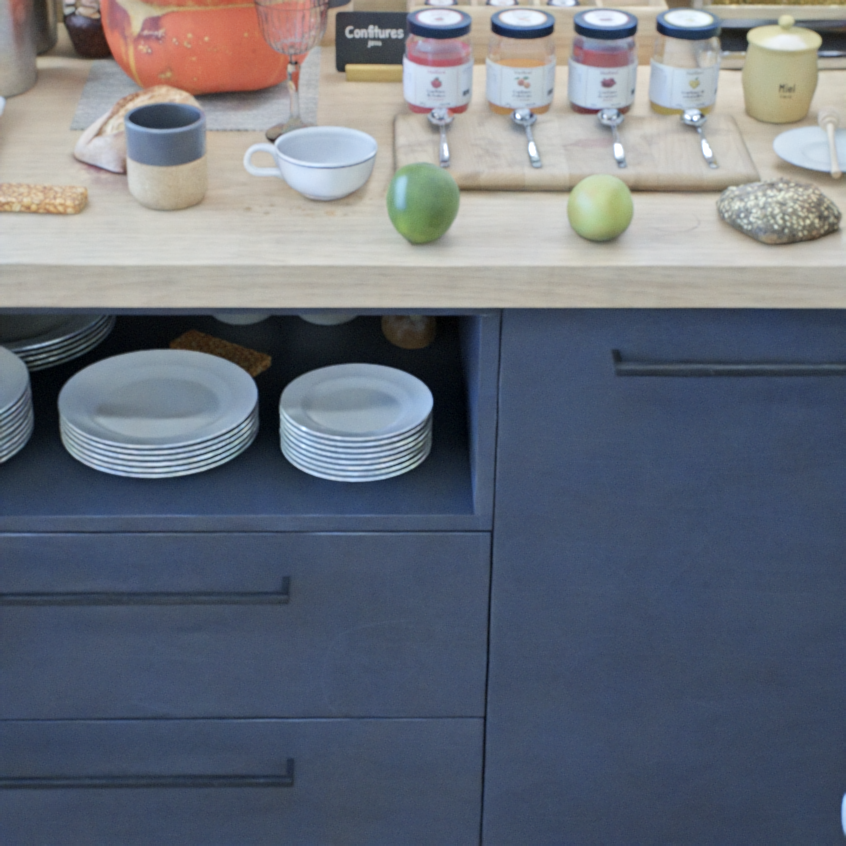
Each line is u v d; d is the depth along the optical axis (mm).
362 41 2232
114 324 2346
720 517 2002
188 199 1919
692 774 2172
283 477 2050
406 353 2293
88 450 2027
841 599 2057
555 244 1869
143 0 2072
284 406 2046
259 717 2122
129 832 2192
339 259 1833
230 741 2131
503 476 1970
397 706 2113
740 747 2154
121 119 2008
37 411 2163
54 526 1986
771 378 1922
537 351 1900
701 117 2086
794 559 2030
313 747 2139
